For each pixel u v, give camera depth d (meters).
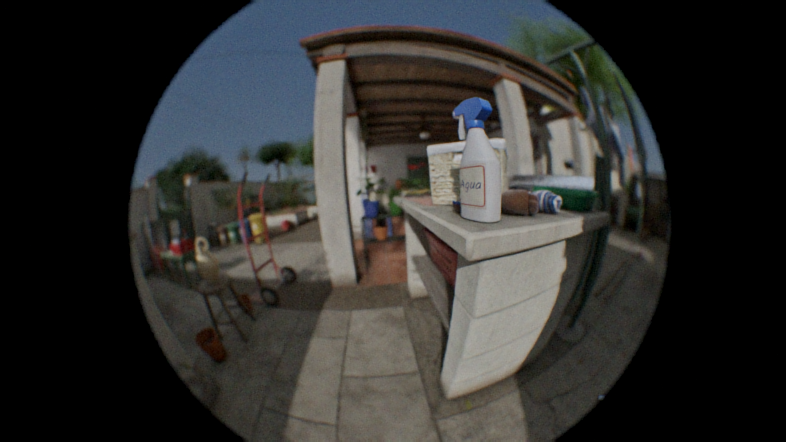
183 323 0.440
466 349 0.364
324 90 1.133
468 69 1.323
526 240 0.237
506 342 0.391
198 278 1.203
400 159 6.246
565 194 0.365
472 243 0.224
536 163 2.980
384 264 1.968
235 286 1.275
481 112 0.243
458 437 0.242
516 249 0.238
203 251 0.569
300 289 1.410
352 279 1.520
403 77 1.979
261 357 0.580
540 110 2.399
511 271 0.322
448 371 0.465
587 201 0.313
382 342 0.856
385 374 0.629
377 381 0.584
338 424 0.318
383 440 0.260
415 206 0.578
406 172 6.375
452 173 0.529
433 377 0.592
